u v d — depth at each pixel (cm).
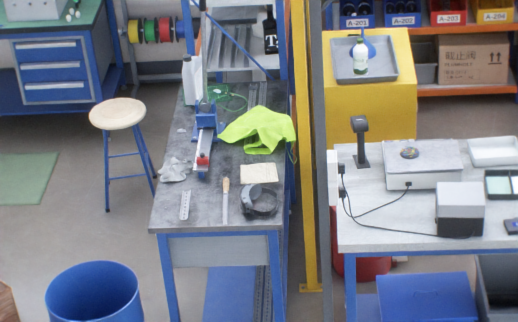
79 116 642.5
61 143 616.1
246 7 554.2
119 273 428.3
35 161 599.9
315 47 334.7
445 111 613.0
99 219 545.7
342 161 413.8
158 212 410.5
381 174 403.7
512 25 585.6
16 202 564.8
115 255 517.8
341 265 485.2
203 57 435.9
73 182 578.4
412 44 633.6
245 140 451.0
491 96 623.8
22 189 575.5
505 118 600.8
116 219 544.5
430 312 417.3
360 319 439.3
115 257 516.4
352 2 609.8
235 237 411.3
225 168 434.2
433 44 647.6
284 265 474.7
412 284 432.9
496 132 588.6
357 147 408.4
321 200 370.2
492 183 391.7
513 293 445.3
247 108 476.3
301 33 405.0
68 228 540.9
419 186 390.5
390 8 605.1
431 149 396.8
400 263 494.8
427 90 612.9
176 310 429.7
